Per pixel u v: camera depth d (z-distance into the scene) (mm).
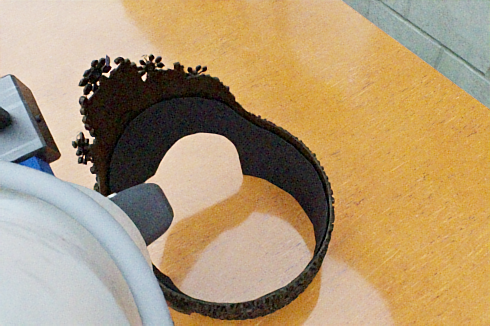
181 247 515
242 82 653
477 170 552
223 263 501
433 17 1309
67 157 594
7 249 88
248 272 494
